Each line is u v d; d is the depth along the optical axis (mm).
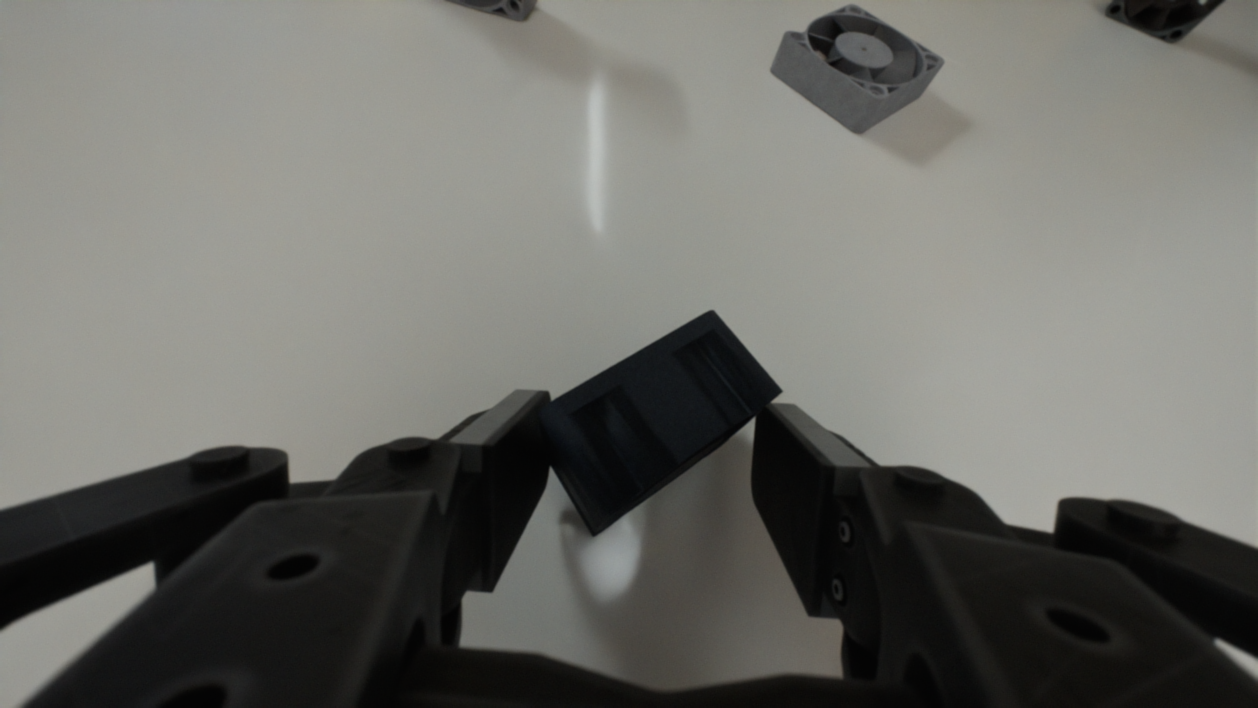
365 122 157
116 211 130
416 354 119
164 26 170
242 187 138
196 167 140
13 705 80
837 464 60
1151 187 185
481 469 63
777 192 161
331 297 124
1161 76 229
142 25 169
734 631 97
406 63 174
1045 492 119
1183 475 125
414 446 54
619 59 189
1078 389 135
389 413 111
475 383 117
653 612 97
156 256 125
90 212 129
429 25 186
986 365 136
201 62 162
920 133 186
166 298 119
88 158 138
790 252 149
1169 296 157
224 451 50
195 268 124
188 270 124
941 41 223
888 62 182
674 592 99
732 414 78
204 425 105
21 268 119
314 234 133
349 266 129
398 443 55
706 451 93
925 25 229
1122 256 164
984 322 143
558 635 93
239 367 113
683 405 77
